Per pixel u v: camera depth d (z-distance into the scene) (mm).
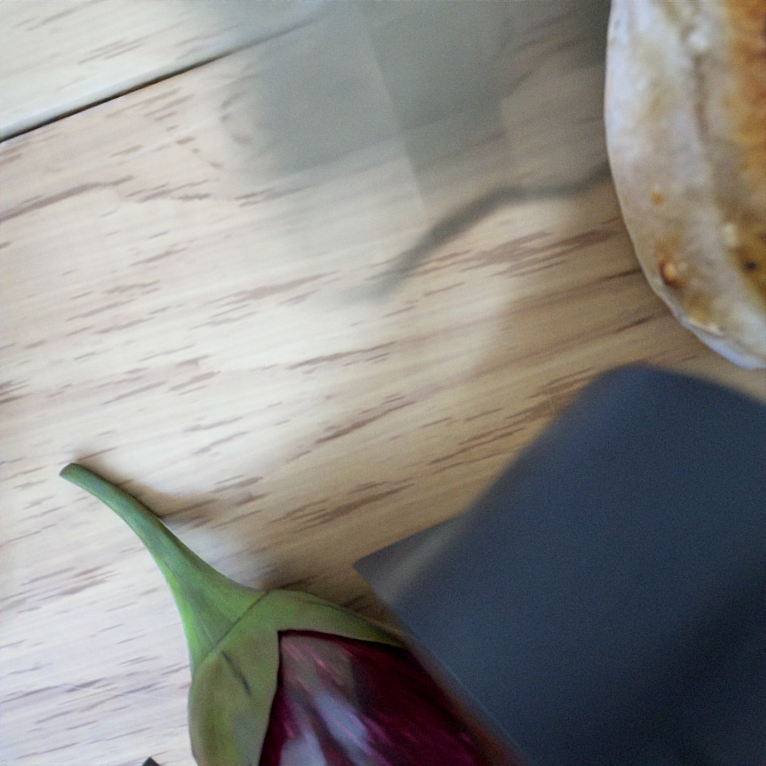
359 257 94
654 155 63
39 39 88
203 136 90
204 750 75
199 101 89
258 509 103
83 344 97
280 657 81
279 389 98
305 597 92
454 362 97
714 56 58
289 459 101
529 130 89
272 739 72
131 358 98
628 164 66
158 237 94
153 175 92
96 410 100
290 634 85
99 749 113
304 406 99
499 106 88
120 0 87
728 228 62
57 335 97
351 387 98
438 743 71
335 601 106
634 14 60
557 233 92
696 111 60
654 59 59
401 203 92
